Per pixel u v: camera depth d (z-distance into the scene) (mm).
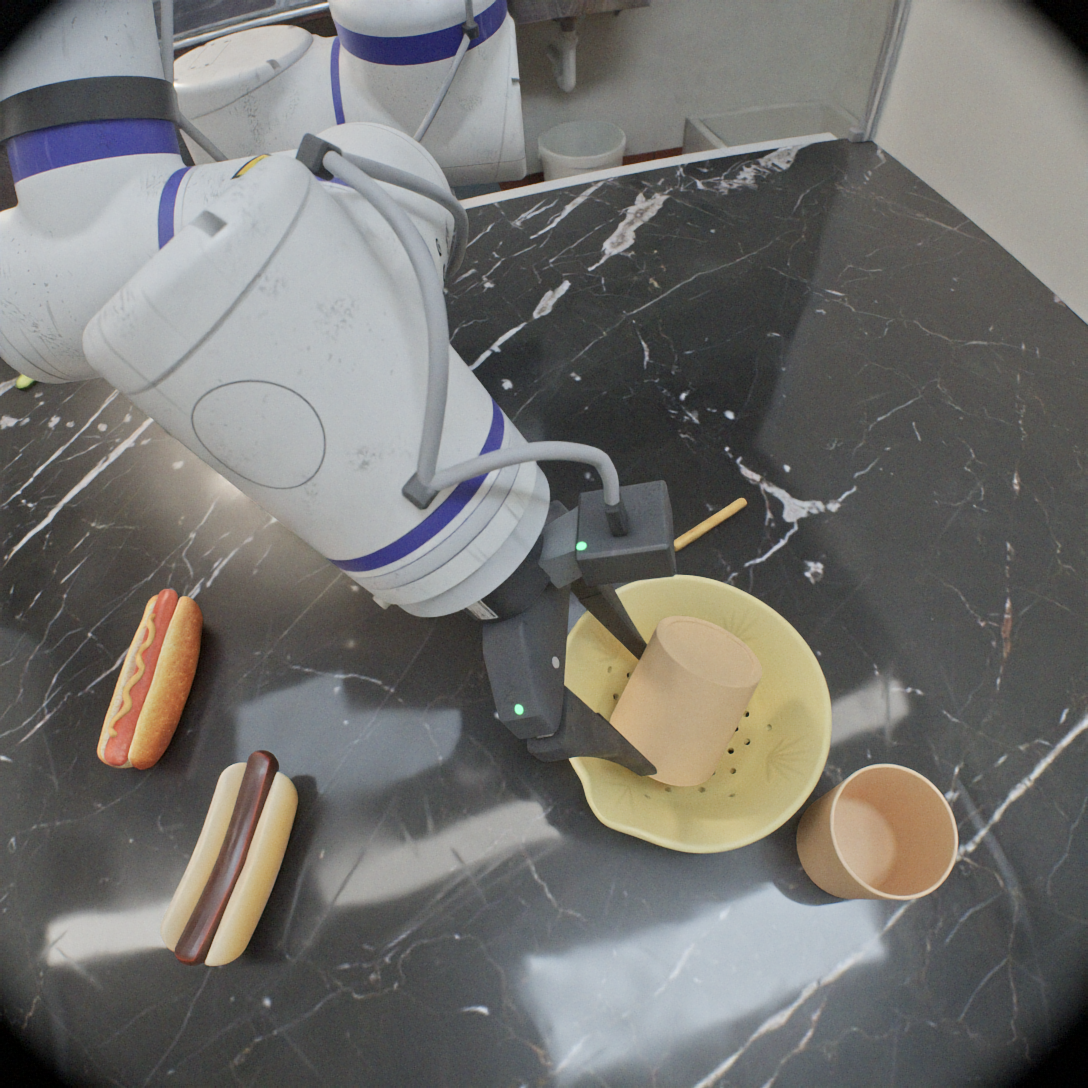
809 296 740
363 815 461
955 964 380
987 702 473
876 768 379
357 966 406
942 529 559
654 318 732
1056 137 644
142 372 180
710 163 918
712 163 918
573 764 403
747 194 867
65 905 429
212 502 627
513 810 457
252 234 171
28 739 502
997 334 693
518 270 797
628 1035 376
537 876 432
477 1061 373
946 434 618
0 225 277
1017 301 724
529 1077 366
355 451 209
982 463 596
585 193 887
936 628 510
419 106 537
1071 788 431
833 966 388
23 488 658
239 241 169
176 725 490
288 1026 386
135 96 262
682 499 594
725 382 671
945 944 387
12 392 749
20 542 617
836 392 655
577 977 397
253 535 602
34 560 603
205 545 599
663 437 636
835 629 516
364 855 445
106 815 466
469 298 772
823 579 541
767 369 678
